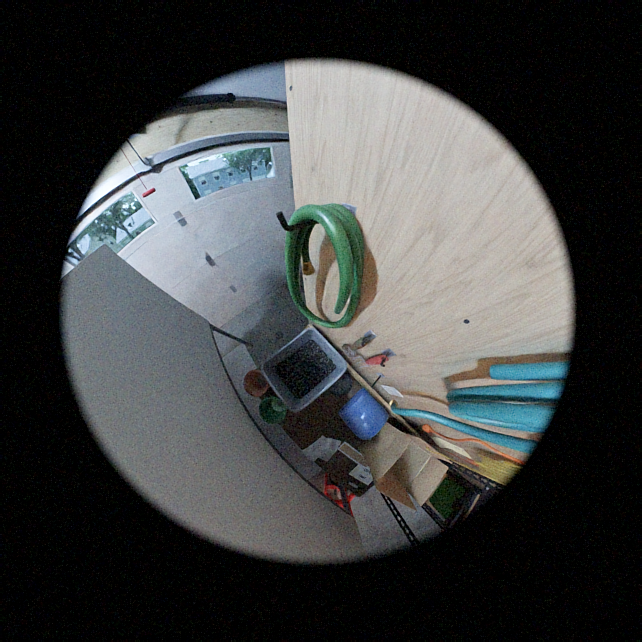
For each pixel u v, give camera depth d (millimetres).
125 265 180
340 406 608
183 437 153
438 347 160
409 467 291
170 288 791
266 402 550
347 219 139
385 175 82
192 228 651
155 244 474
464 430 83
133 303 205
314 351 770
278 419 486
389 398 522
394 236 130
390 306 214
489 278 59
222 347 1558
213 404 366
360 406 531
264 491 172
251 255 1325
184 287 919
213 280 1163
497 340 67
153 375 191
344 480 348
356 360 574
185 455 116
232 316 1782
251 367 1255
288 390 630
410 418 441
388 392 470
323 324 442
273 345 1623
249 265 1407
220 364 633
